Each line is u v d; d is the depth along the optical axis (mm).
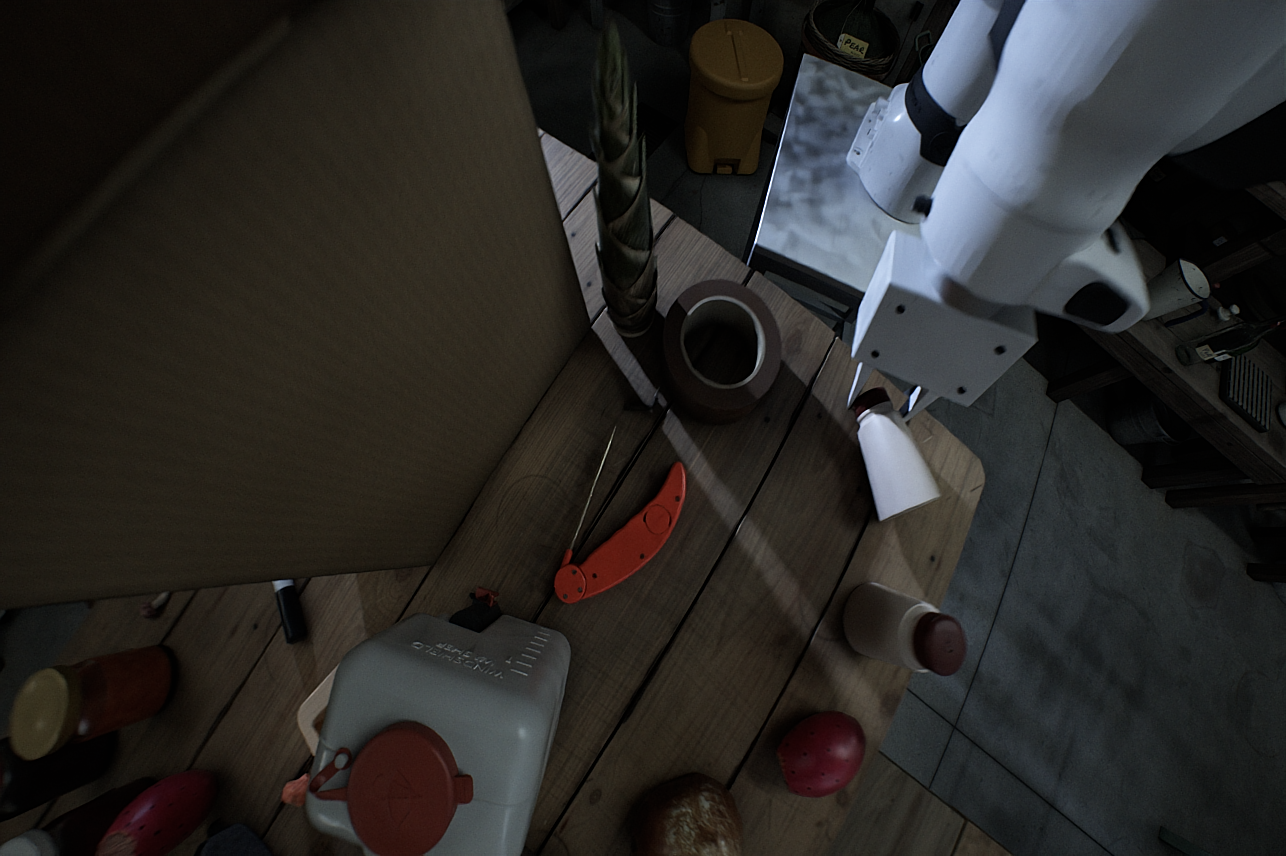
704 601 341
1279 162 124
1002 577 1168
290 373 136
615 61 169
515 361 299
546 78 1647
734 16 1747
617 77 177
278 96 91
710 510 360
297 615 313
